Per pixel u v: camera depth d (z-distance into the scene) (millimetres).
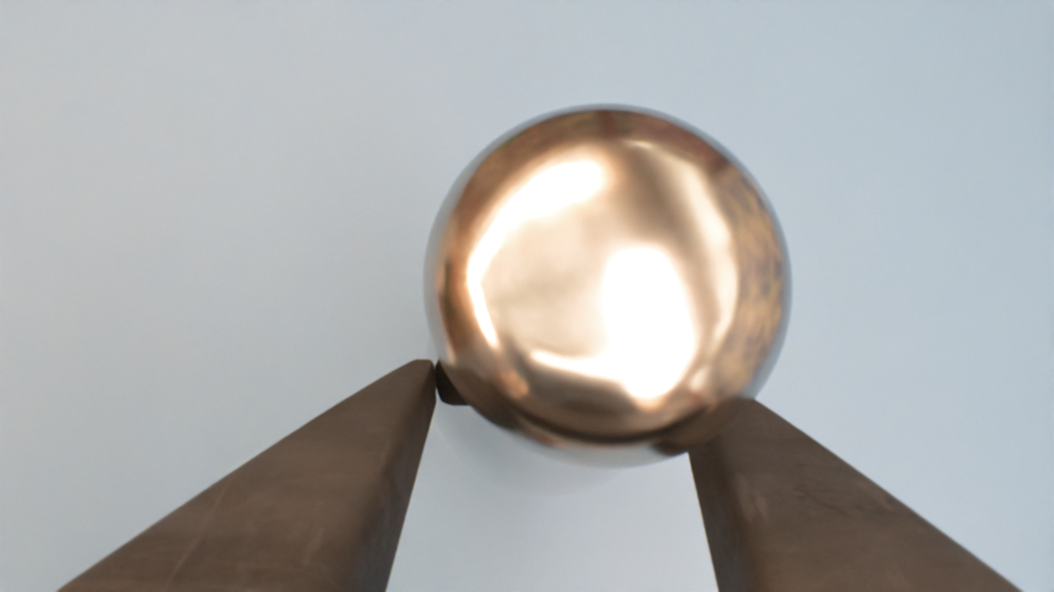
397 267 333
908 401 328
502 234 70
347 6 363
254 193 339
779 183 350
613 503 314
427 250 77
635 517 313
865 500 100
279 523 95
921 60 368
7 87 346
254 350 323
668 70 361
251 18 359
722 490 108
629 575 307
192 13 359
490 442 133
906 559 88
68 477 307
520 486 158
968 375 332
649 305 68
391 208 340
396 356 324
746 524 98
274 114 348
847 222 347
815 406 326
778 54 365
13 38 352
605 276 68
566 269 68
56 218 333
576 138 73
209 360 321
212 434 314
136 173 339
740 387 71
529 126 76
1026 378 333
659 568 308
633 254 68
